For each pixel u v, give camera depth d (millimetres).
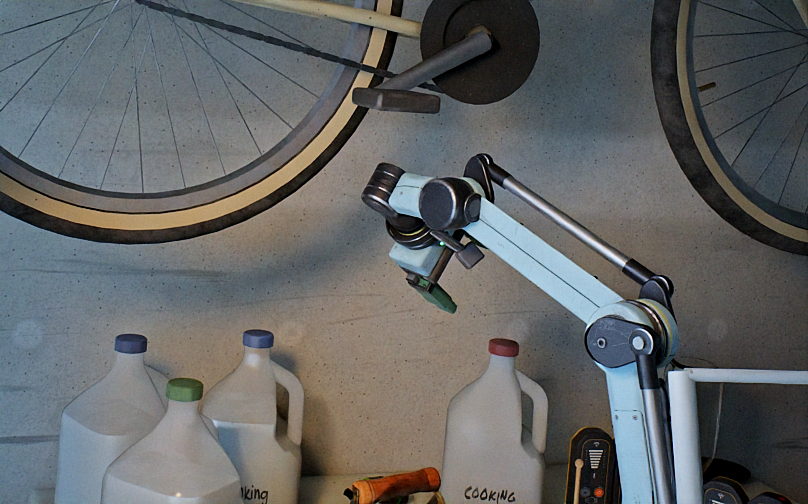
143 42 1797
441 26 1537
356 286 1934
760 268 2193
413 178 1322
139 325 1822
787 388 2230
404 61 1937
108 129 1788
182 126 1824
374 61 1542
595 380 2093
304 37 1879
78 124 1773
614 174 2079
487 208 1269
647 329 1050
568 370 2074
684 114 1702
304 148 1526
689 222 2136
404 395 1975
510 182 1291
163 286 1830
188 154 1830
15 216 1418
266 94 1864
